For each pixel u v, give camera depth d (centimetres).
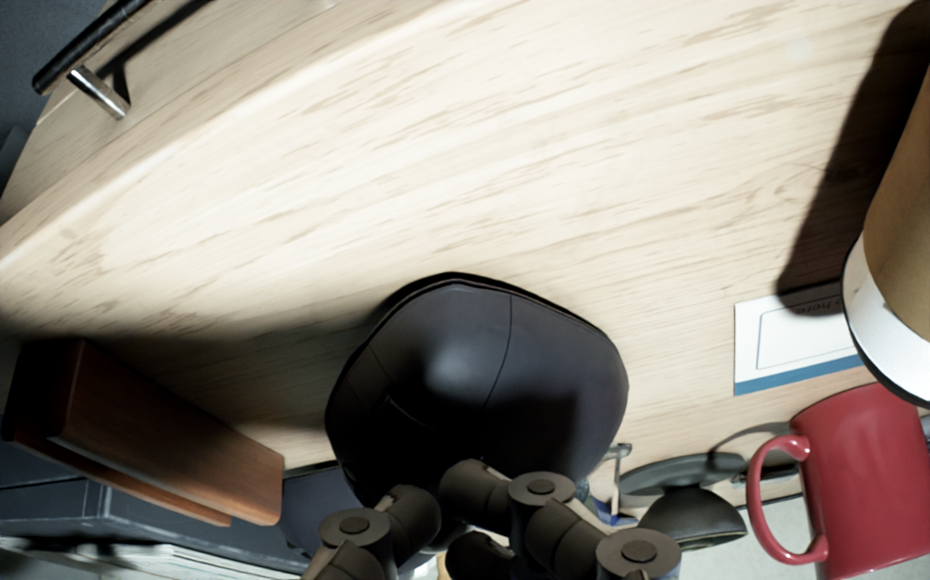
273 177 14.7
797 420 32.0
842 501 27.6
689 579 56.6
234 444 29.6
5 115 95.3
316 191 15.3
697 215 16.6
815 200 16.0
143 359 23.1
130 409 23.1
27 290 18.3
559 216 16.6
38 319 20.1
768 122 13.4
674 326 22.3
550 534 13.1
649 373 25.9
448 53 11.9
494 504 14.7
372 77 12.3
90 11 80.3
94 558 50.2
